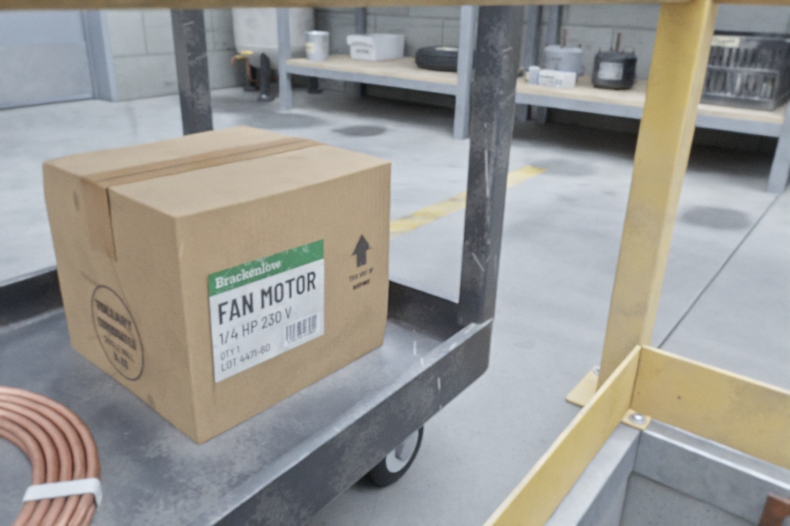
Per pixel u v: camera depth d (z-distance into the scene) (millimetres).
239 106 3036
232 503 451
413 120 2815
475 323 699
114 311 630
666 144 759
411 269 1330
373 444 576
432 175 1998
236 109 2963
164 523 506
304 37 3175
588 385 942
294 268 615
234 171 630
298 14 3110
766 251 1469
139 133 2452
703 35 708
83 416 628
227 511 444
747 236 1585
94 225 605
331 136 2480
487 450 814
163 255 535
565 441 680
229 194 565
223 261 553
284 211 589
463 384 694
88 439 567
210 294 549
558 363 1007
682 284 1292
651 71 745
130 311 605
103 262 615
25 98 2875
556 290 1252
